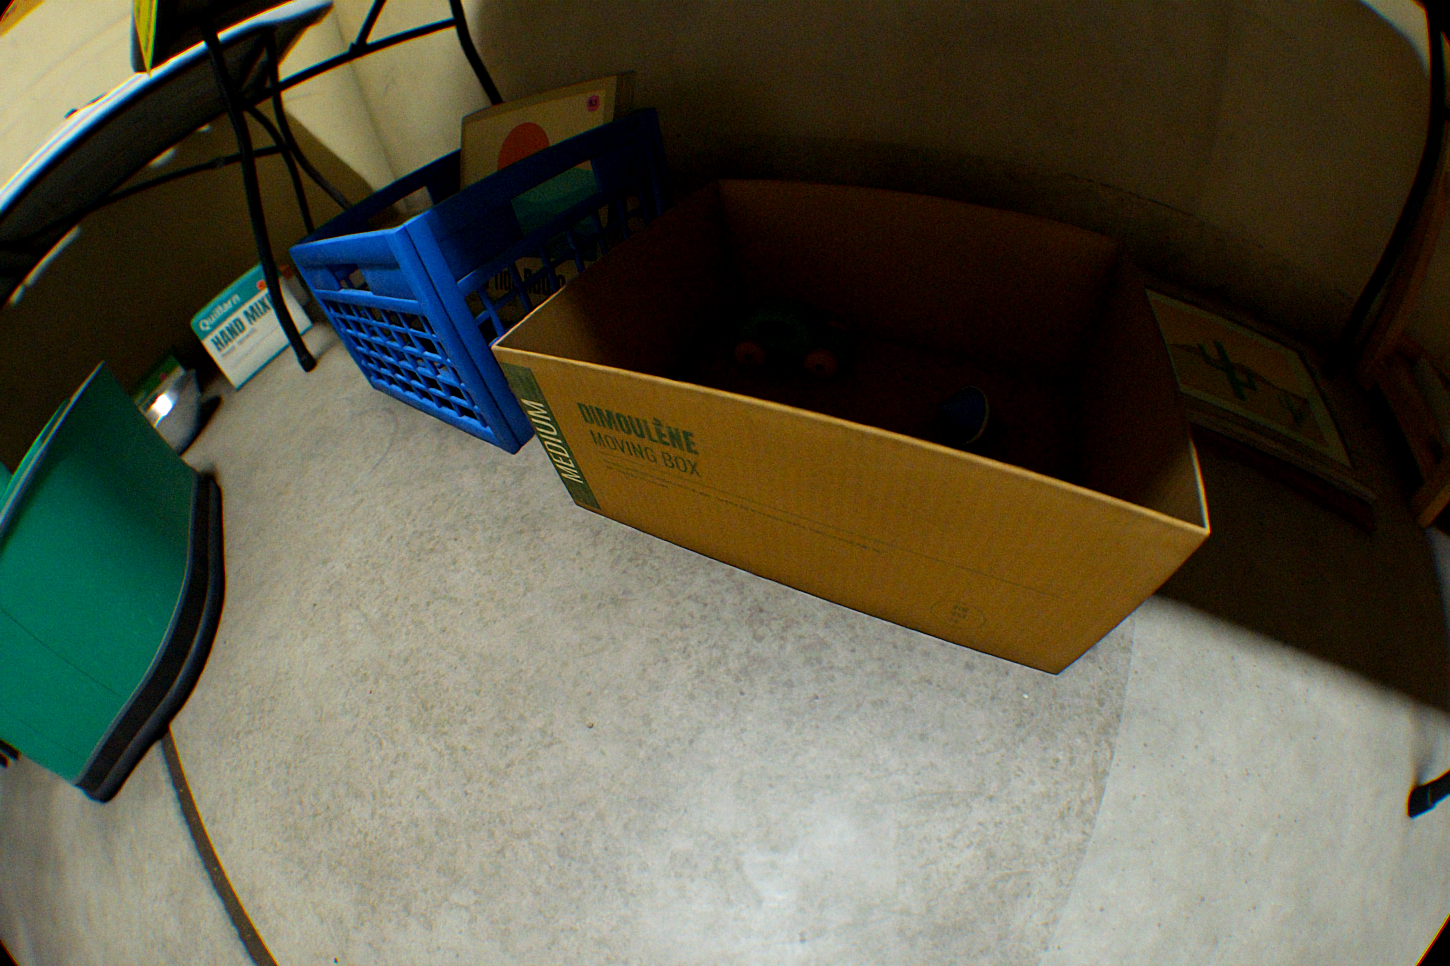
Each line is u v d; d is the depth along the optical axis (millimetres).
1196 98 346
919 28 519
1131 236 570
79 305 567
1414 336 230
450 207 324
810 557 301
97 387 292
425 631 360
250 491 534
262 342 802
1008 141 587
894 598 291
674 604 352
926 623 296
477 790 274
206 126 724
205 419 756
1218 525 305
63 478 198
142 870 170
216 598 393
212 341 696
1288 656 213
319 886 216
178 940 133
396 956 188
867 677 297
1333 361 362
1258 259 434
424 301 342
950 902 197
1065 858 194
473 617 365
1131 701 244
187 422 671
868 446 209
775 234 482
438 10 790
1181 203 476
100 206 402
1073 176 565
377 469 506
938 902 198
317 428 597
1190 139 398
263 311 777
